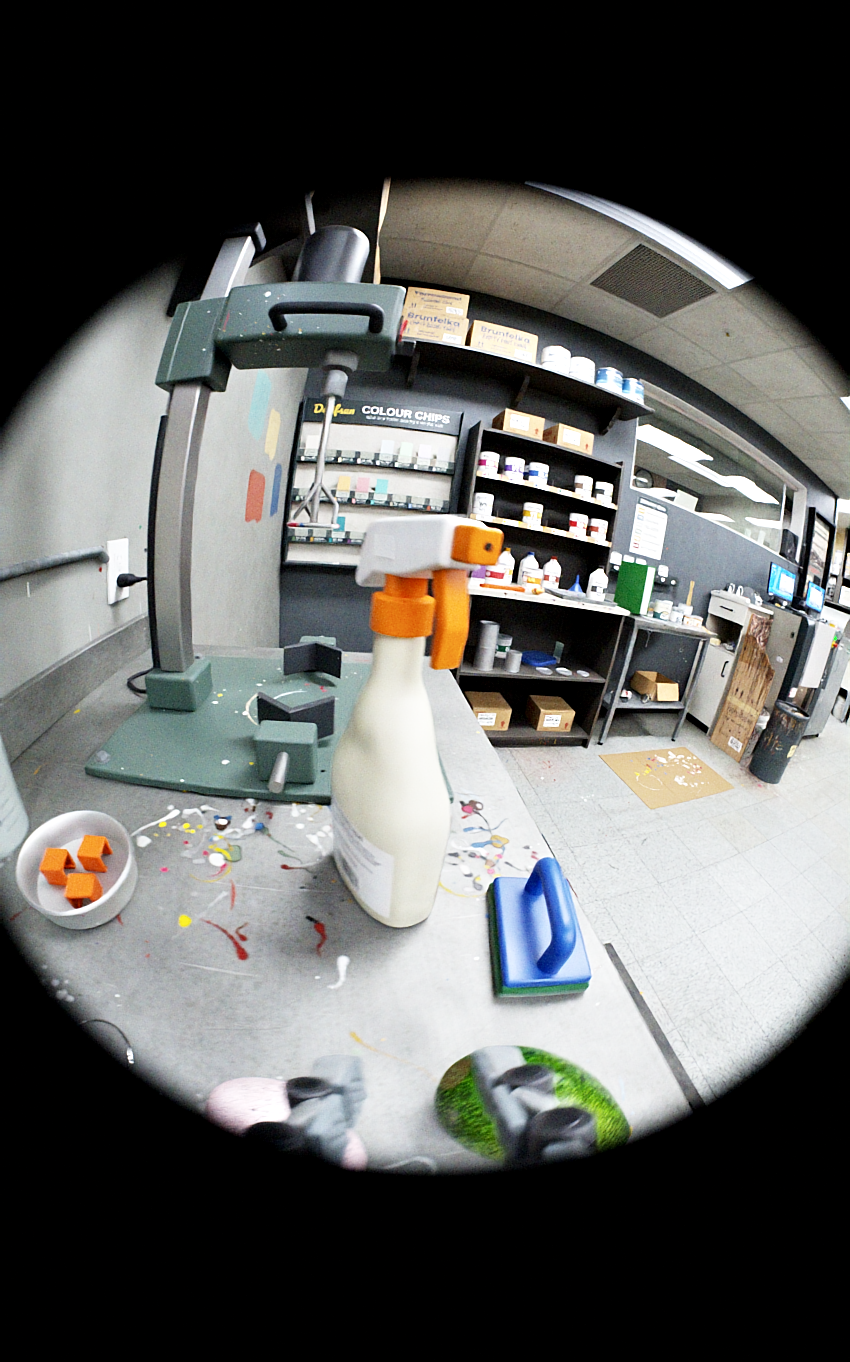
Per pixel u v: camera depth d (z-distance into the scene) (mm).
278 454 1560
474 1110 82
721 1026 625
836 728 3291
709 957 902
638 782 2009
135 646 603
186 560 417
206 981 162
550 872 236
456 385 1854
